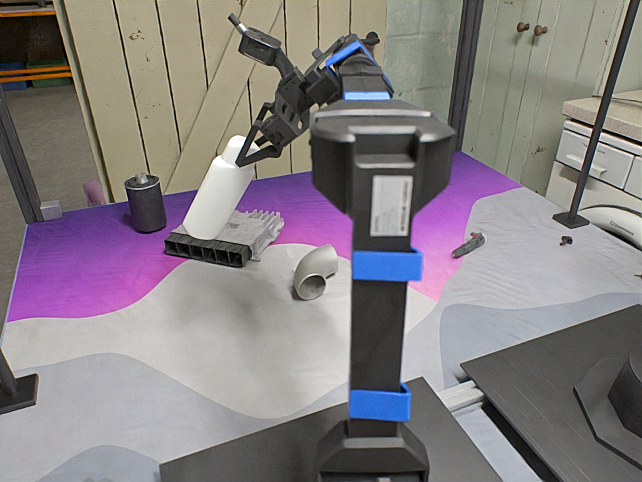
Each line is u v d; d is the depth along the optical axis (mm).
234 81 1500
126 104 1449
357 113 395
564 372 734
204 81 1491
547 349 775
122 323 888
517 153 1814
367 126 332
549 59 1606
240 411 720
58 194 2969
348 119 375
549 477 629
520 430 647
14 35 5327
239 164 695
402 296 357
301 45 1537
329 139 316
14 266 2310
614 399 665
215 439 680
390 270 342
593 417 654
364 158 330
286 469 601
